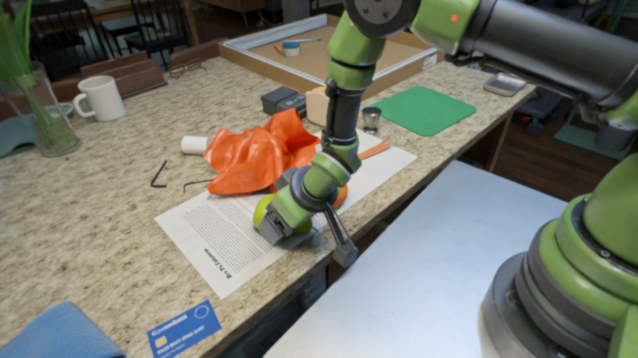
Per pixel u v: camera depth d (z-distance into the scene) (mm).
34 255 567
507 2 250
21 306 494
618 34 4189
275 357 397
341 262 463
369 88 961
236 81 1101
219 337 451
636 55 228
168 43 3012
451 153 760
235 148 679
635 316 273
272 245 569
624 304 284
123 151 802
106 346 421
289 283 512
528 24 243
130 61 1064
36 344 430
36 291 513
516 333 365
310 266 535
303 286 608
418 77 1086
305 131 688
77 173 740
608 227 283
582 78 243
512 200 589
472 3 244
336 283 471
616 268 279
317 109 824
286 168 704
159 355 434
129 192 686
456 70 1122
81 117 939
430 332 414
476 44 266
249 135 689
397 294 455
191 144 758
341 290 462
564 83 256
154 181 708
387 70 1016
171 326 463
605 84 239
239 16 5361
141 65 1054
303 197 460
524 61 256
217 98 1008
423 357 392
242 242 576
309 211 467
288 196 465
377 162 741
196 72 1170
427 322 424
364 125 864
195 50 1524
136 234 597
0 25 613
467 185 623
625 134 2196
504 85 1012
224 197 666
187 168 743
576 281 306
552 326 333
